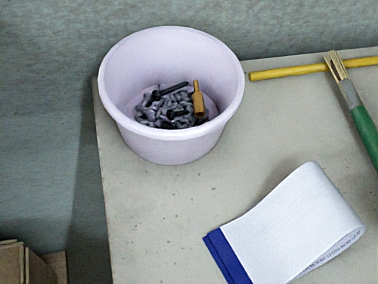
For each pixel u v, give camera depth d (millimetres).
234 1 398
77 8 370
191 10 396
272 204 341
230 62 368
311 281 330
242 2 401
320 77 430
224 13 405
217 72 384
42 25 375
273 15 419
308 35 446
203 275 325
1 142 461
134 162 367
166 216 346
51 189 533
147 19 392
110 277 730
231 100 367
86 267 688
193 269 327
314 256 320
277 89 418
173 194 356
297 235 328
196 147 352
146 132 323
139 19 391
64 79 420
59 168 509
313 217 324
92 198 564
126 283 318
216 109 397
